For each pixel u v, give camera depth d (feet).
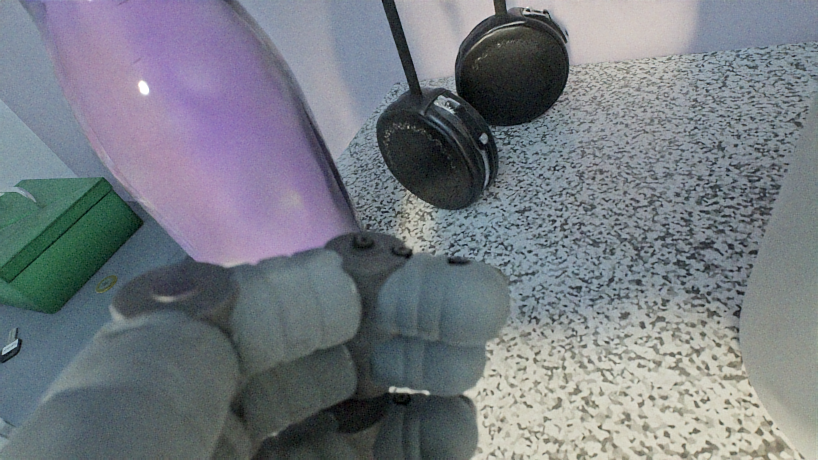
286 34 1.341
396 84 1.283
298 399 0.247
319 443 0.271
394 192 0.926
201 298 0.189
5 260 1.623
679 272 0.606
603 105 0.918
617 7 0.959
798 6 0.844
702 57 0.931
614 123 0.867
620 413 0.506
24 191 1.802
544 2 1.007
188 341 0.168
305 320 0.207
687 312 0.564
